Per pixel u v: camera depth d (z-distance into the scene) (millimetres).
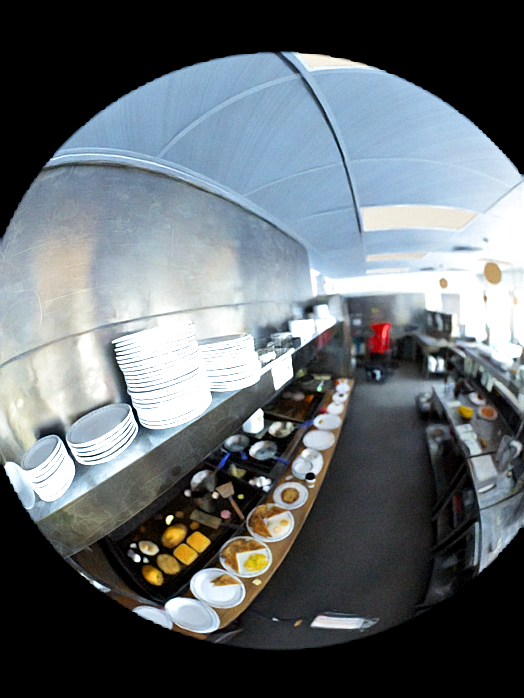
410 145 305
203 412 505
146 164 350
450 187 489
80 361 332
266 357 886
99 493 174
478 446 695
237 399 632
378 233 1675
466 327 4150
